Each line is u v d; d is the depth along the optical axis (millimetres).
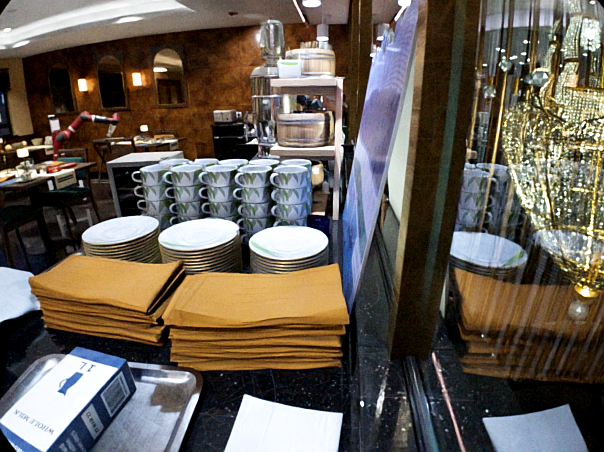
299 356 471
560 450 3890
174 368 446
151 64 5005
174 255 626
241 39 4753
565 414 3810
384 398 354
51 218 3677
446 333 454
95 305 500
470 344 430
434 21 268
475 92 1830
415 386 360
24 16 3431
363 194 597
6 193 4924
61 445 288
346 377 456
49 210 3977
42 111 5526
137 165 2377
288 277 539
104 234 713
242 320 438
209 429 376
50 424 298
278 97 1419
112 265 574
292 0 3477
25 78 5313
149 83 5145
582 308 1210
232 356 468
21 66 5194
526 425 304
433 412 325
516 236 3041
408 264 359
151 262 727
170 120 5343
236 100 5105
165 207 844
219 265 652
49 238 2717
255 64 4870
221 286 514
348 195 978
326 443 342
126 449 339
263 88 1408
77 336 527
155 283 519
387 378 381
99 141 5126
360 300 536
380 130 513
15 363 451
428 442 293
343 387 439
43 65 5192
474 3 258
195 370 444
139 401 406
